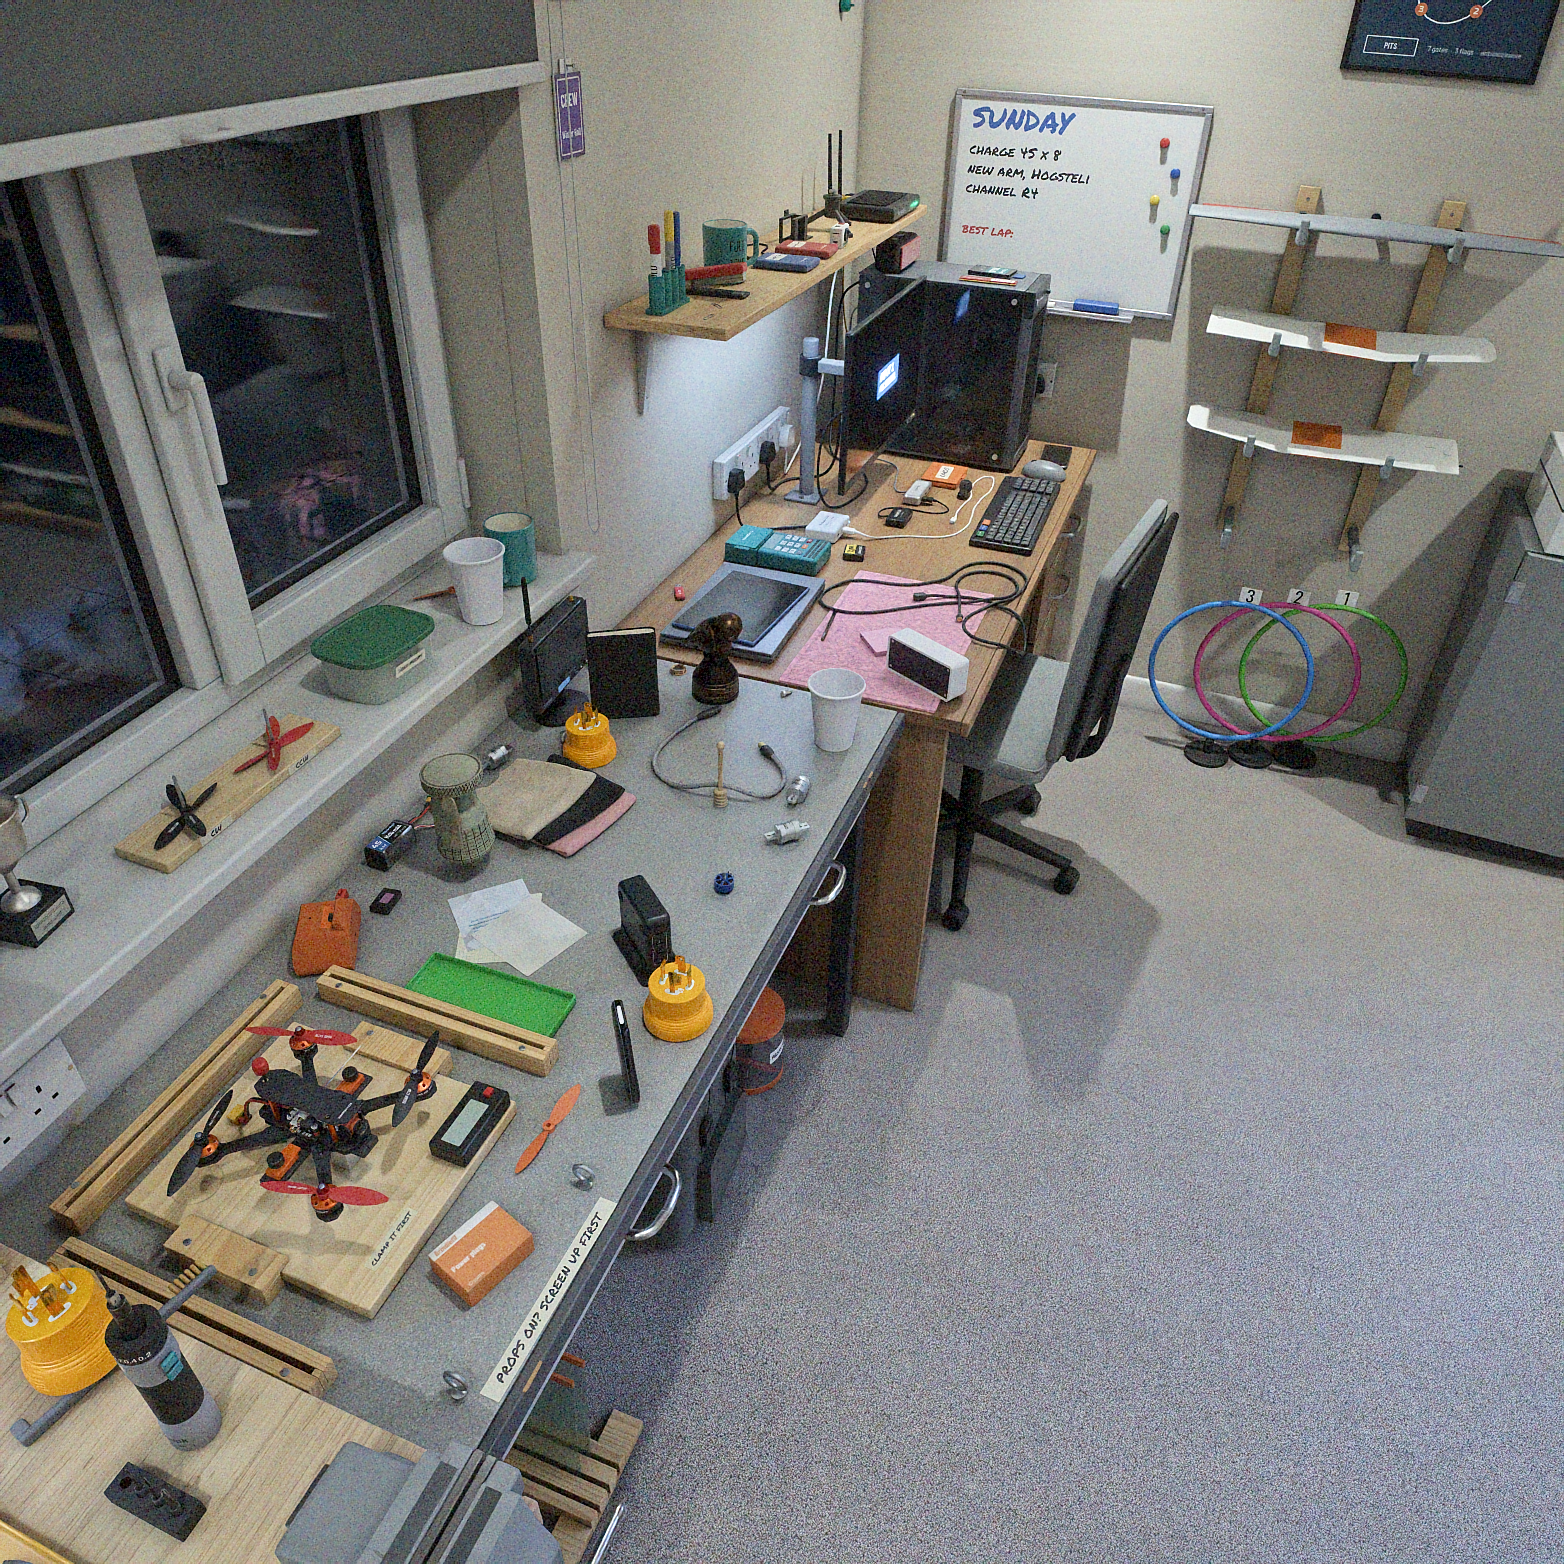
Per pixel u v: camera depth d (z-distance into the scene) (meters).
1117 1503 1.642
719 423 2.420
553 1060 1.310
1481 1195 2.063
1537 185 2.358
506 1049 1.299
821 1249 1.965
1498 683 2.570
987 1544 1.597
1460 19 2.249
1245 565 3.035
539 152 1.608
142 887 1.256
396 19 1.266
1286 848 2.860
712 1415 1.736
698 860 1.610
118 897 1.242
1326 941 2.594
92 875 1.270
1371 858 2.834
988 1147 2.138
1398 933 2.618
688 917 1.517
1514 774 2.671
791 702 1.942
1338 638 3.050
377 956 1.448
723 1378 1.783
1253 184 2.550
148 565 1.387
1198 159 2.550
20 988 1.132
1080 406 2.964
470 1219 1.124
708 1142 1.874
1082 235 2.728
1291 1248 1.976
